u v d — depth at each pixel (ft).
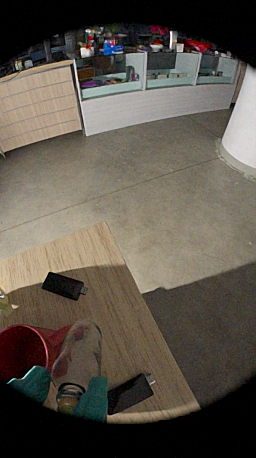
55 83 5.854
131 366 0.812
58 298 1.009
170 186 5.979
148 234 4.883
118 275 1.089
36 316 0.947
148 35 18.770
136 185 6.022
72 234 1.264
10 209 5.468
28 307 0.974
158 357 0.834
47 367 0.565
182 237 4.818
